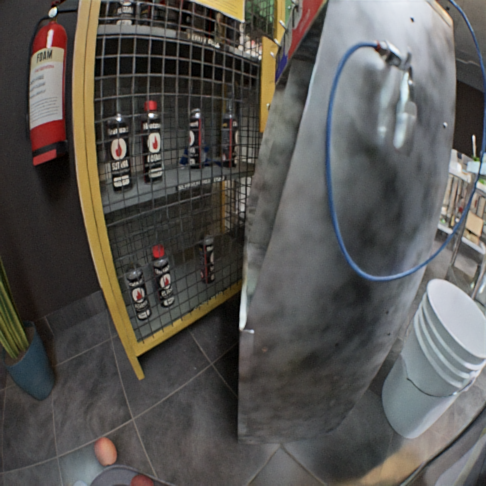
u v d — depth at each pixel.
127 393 0.474
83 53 0.212
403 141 0.128
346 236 0.192
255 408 0.323
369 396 0.489
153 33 0.330
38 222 0.429
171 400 0.498
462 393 0.306
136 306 0.568
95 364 0.514
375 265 0.205
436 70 0.112
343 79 0.138
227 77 0.794
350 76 0.137
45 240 0.466
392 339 0.259
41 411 0.258
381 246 0.195
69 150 0.482
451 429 0.234
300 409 0.329
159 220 0.882
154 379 0.544
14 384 0.236
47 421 0.250
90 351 0.548
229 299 0.918
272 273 0.209
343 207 0.181
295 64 0.313
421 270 0.208
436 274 1.046
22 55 0.184
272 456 0.385
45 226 0.459
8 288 0.254
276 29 0.568
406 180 0.166
